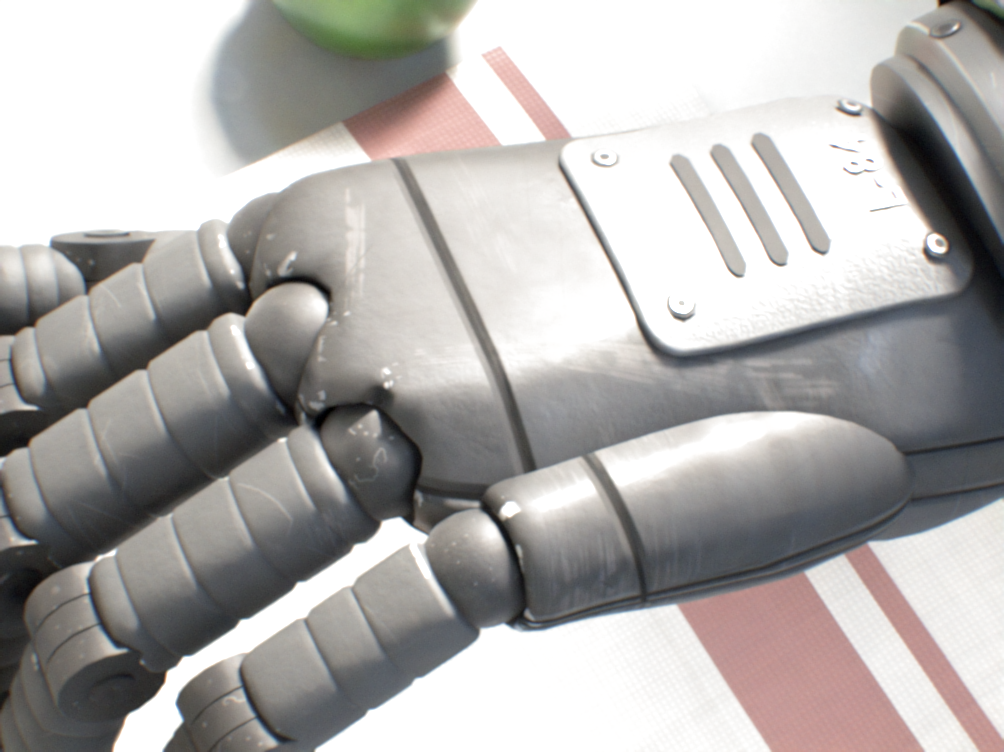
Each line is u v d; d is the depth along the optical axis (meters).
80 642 0.304
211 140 0.576
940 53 0.322
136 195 0.569
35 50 0.585
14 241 0.562
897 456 0.314
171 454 0.310
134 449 0.310
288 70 0.585
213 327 0.314
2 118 0.576
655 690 0.515
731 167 0.322
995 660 0.518
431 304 0.307
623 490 0.299
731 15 0.596
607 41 0.583
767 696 0.516
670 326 0.307
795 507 0.307
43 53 0.584
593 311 0.307
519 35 0.591
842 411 0.311
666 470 0.302
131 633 0.303
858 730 0.513
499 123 0.571
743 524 0.304
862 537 0.316
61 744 0.313
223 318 0.314
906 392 0.313
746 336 0.308
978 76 0.316
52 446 0.315
